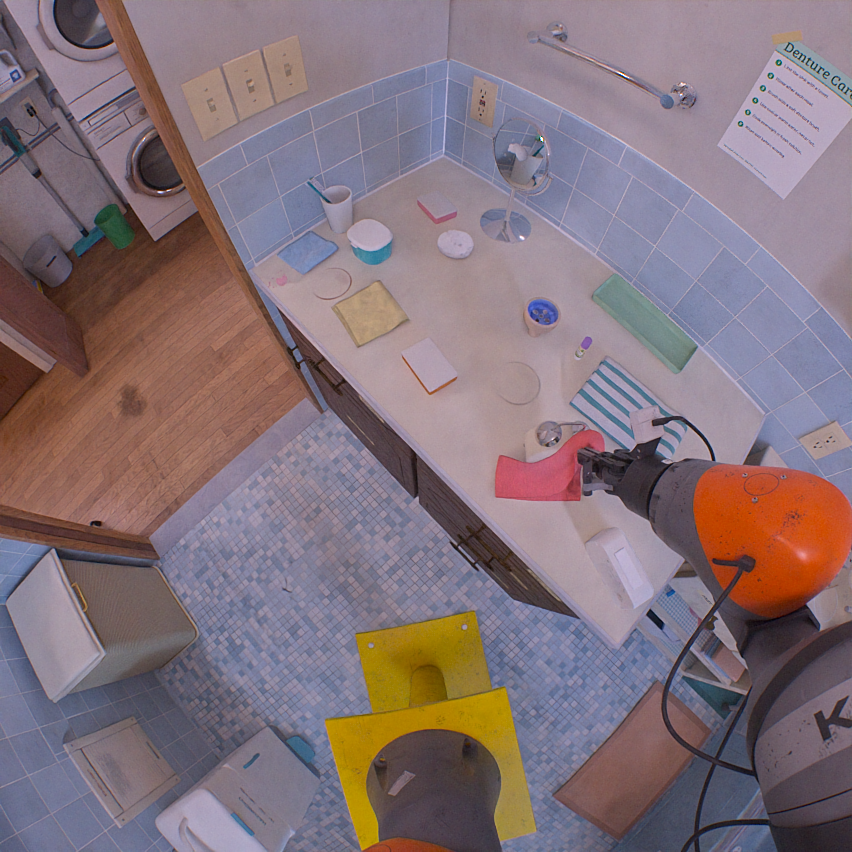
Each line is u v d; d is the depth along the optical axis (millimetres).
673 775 1113
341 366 752
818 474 678
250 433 1606
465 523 943
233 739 1180
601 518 662
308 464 1567
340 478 1551
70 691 737
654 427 417
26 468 1513
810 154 358
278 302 803
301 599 1390
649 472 407
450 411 725
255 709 1231
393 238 867
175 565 1408
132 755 815
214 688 1249
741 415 734
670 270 726
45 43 779
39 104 1236
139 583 1183
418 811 395
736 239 558
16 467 1512
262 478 1543
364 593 1405
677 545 343
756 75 340
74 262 1990
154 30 329
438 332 781
